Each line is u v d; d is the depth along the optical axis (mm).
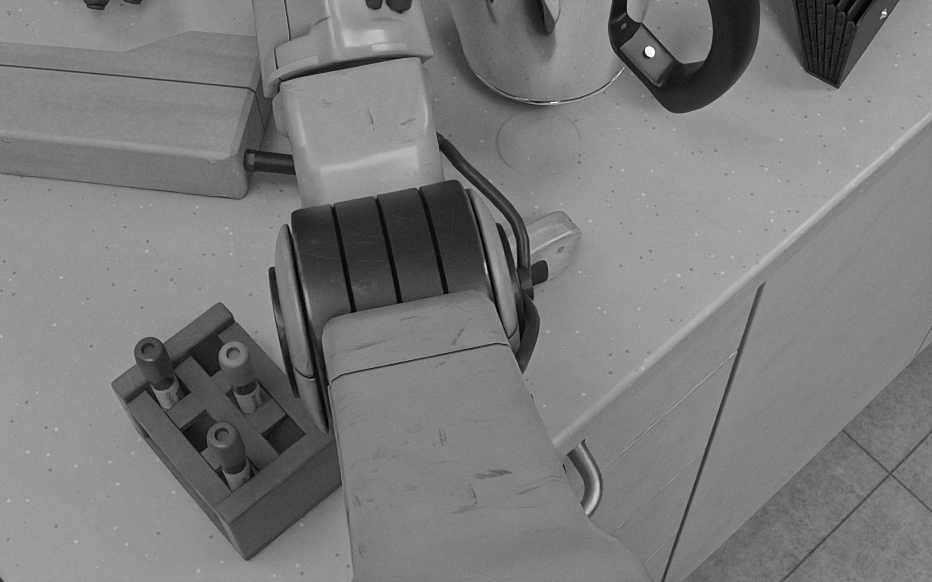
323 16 594
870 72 845
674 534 1273
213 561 696
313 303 543
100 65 801
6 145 787
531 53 732
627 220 793
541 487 388
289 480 663
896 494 1660
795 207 796
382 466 410
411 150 588
